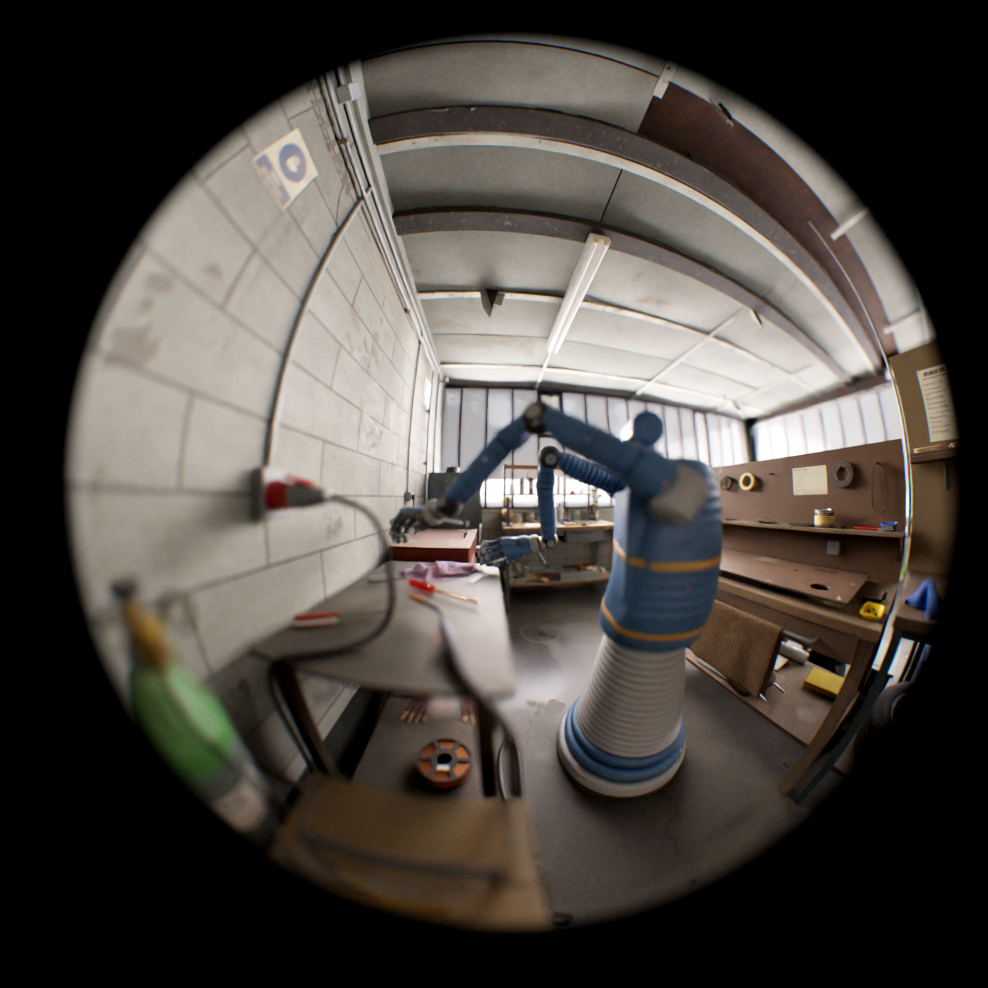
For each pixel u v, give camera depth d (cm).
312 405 64.3
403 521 92.5
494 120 35.5
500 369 258.0
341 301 68.0
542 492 105.3
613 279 130.1
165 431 17.7
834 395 167.1
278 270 35.1
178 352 16.9
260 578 41.9
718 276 100.0
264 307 35.6
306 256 42.7
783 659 64.7
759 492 109.5
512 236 103.6
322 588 68.2
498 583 93.0
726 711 70.7
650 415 70.3
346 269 64.5
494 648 48.8
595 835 30.2
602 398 317.0
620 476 56.7
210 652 21.6
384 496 128.0
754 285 97.0
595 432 58.5
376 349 104.8
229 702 20.5
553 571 274.1
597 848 24.5
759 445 325.4
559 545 295.2
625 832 28.5
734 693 61.9
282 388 48.0
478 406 299.8
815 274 56.4
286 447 54.1
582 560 297.0
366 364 97.4
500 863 9.8
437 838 13.4
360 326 85.8
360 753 59.6
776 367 177.0
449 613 65.5
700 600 52.5
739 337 155.3
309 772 30.7
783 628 47.0
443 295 147.4
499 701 109.2
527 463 301.6
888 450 29.9
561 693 114.5
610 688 65.2
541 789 54.0
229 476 34.7
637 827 29.2
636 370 246.1
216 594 27.7
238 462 37.3
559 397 309.1
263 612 40.5
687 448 327.4
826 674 38.4
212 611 25.5
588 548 298.6
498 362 245.8
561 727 79.7
